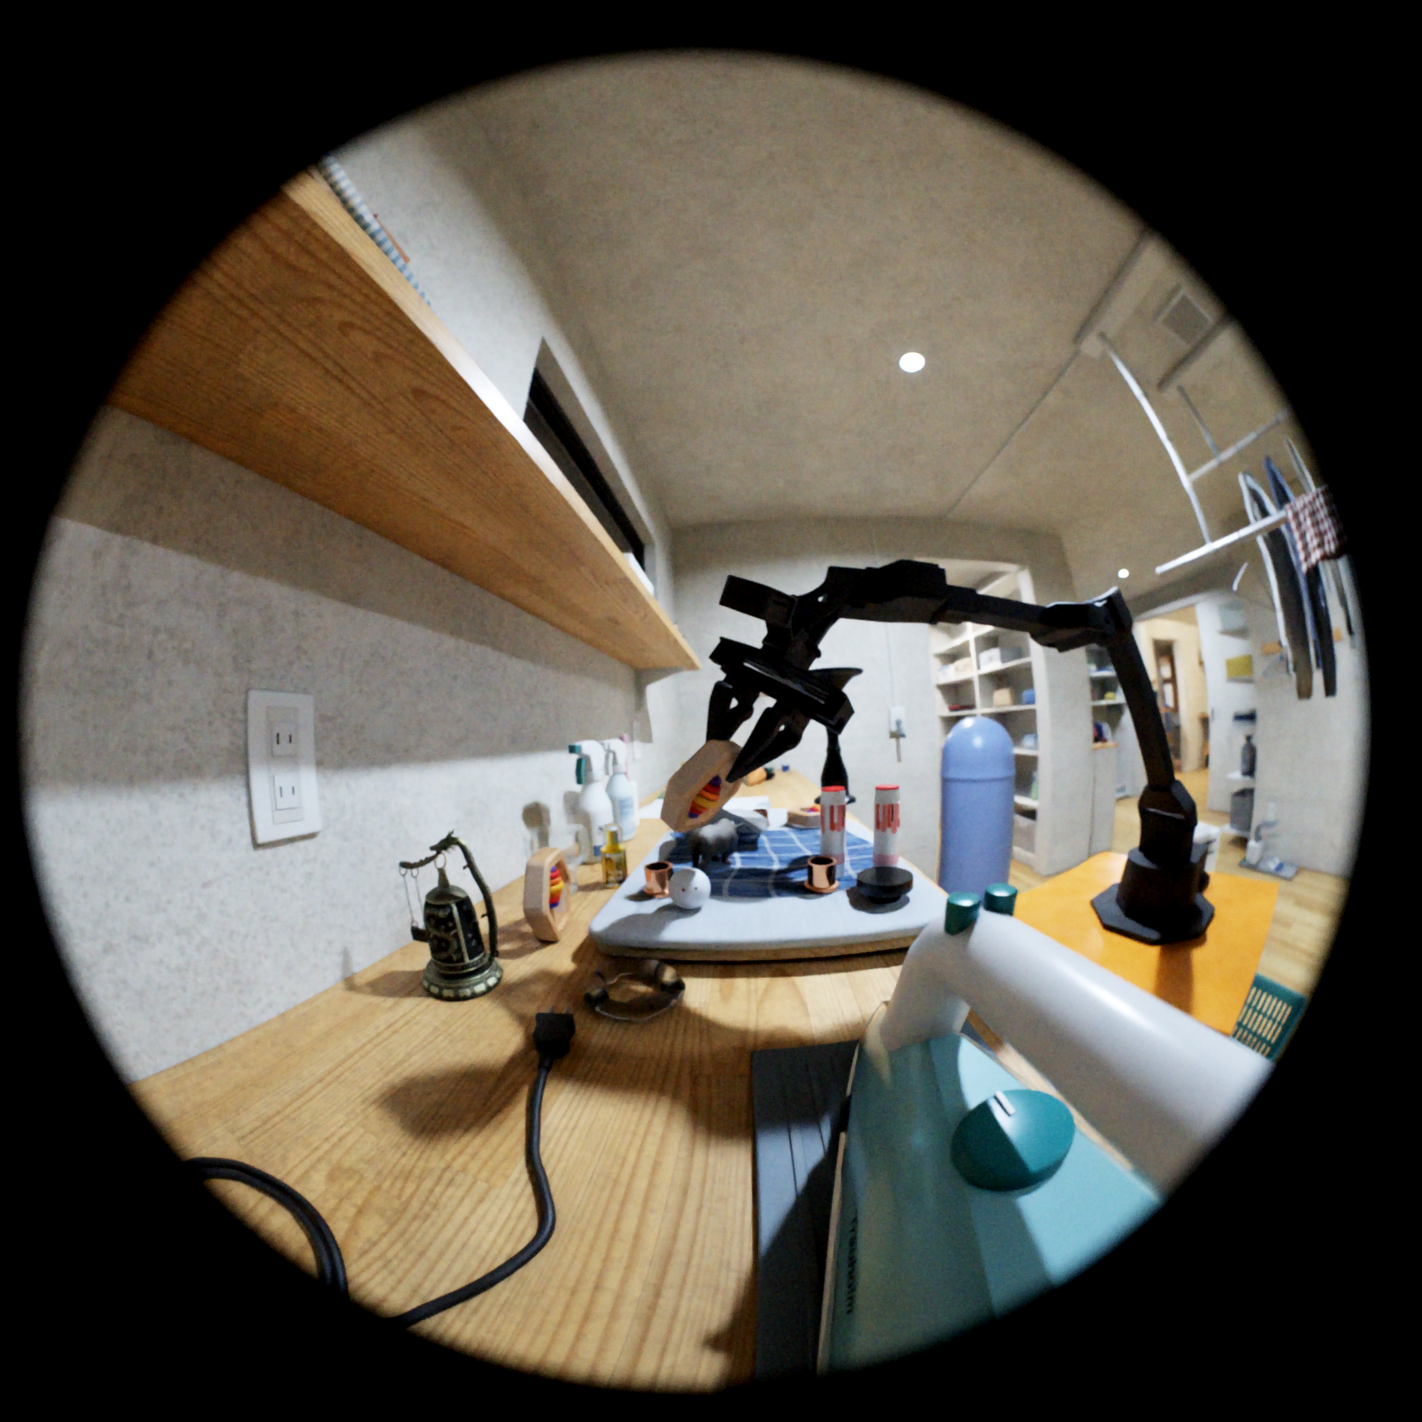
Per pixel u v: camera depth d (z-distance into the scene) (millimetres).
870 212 377
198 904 116
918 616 357
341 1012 188
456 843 284
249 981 137
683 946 323
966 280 505
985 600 330
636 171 303
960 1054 99
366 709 323
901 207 329
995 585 2442
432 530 343
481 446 239
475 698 512
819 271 622
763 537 2201
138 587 76
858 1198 66
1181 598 1968
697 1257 61
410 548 367
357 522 287
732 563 2220
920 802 2043
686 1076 189
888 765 2076
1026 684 2496
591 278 645
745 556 2212
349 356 113
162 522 83
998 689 2694
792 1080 172
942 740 3697
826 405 1225
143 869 75
